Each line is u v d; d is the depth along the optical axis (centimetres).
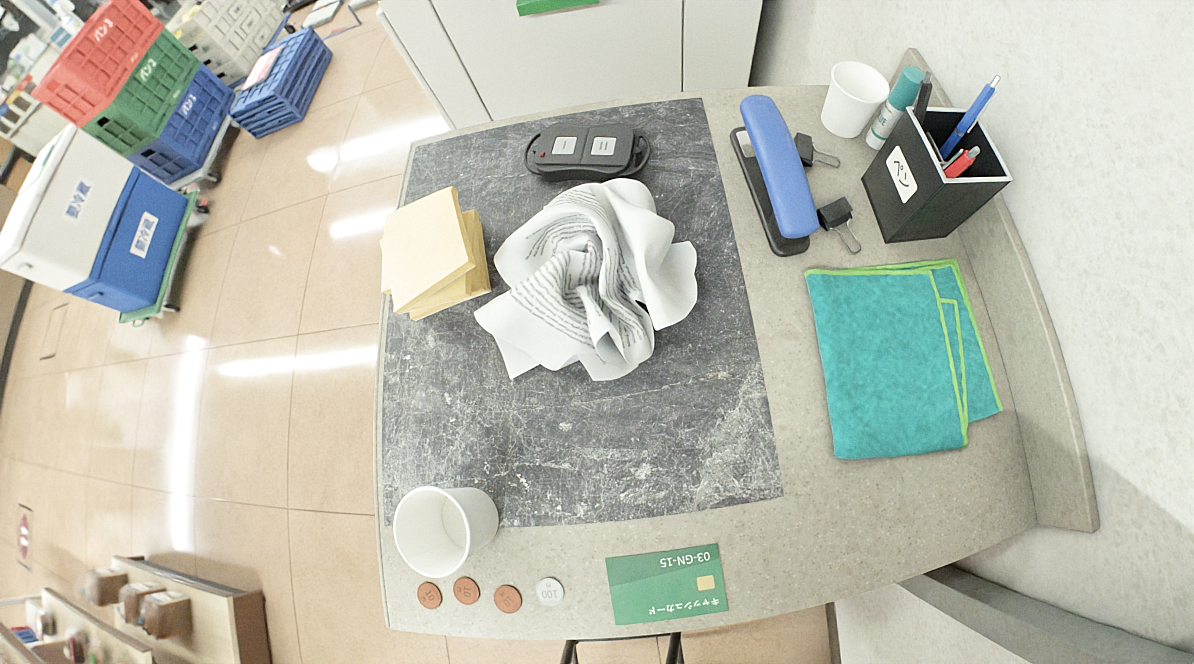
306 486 93.5
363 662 76.5
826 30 54.4
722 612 24.8
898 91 31.0
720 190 36.3
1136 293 17.9
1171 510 14.4
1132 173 16.9
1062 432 23.5
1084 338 22.5
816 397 30.0
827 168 37.2
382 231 122.5
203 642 60.6
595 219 28.2
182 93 110.4
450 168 38.0
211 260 122.0
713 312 32.4
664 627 24.5
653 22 64.3
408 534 22.5
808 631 82.2
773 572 25.7
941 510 26.6
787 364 31.0
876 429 28.1
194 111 119.2
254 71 132.4
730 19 65.2
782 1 67.5
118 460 90.1
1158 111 14.2
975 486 27.0
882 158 32.3
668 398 30.2
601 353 27.8
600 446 29.0
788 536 26.6
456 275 27.0
